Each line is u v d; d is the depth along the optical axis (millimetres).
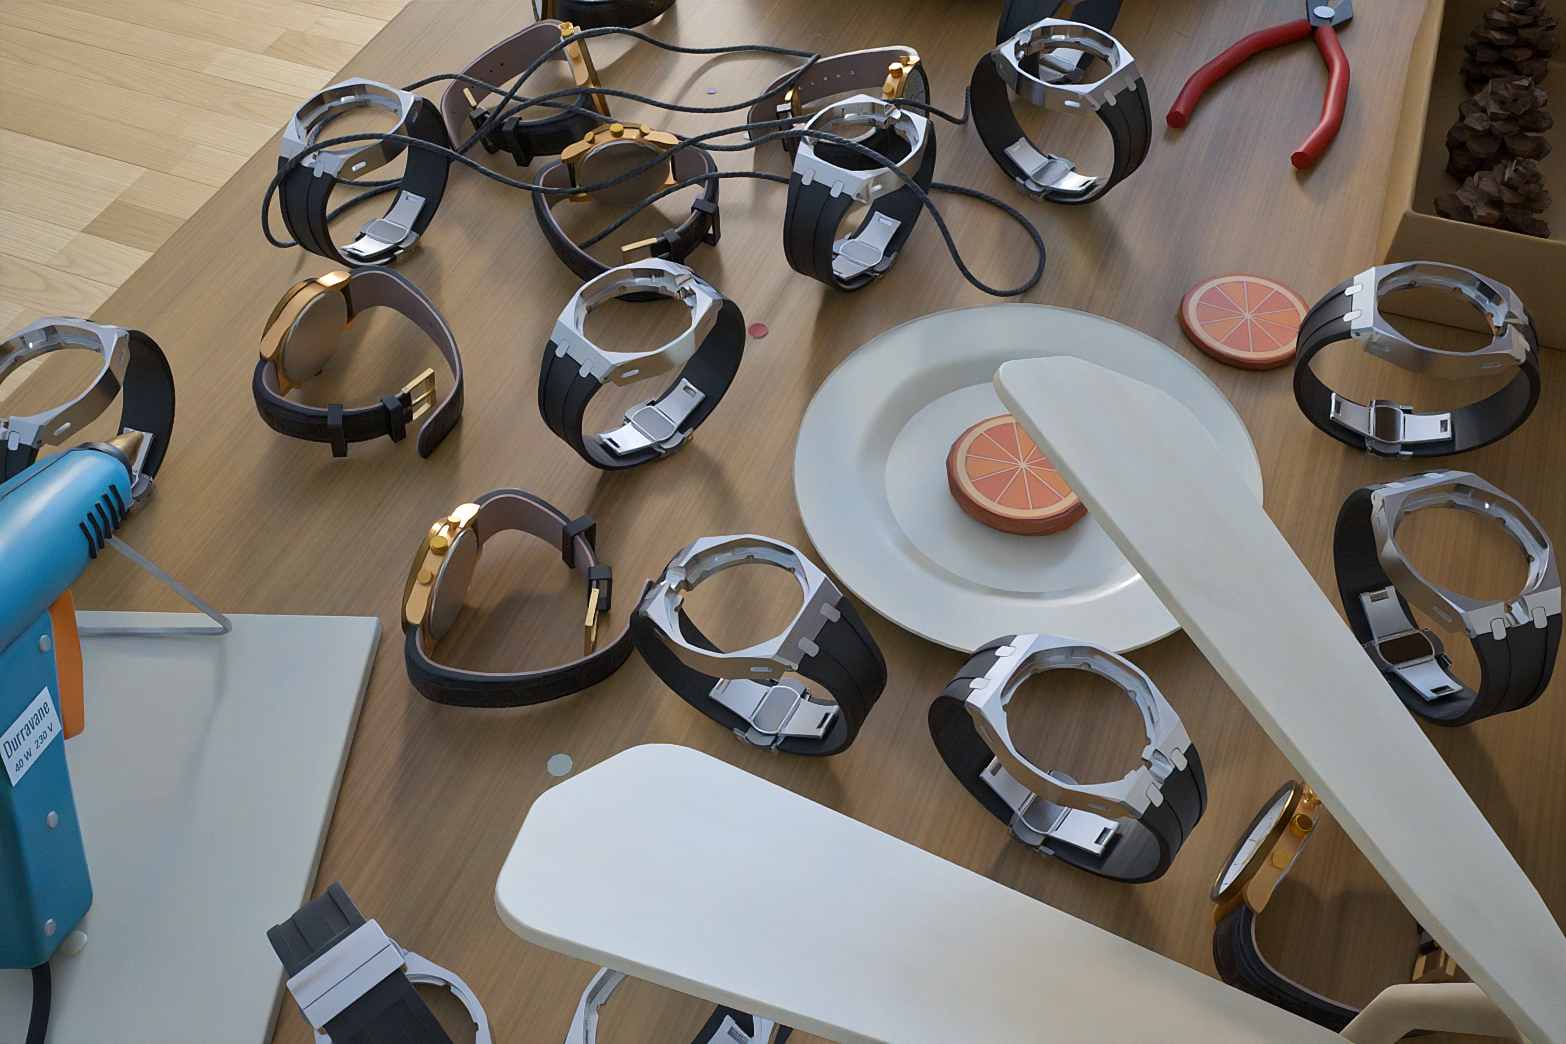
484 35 714
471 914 424
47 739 395
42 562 387
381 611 494
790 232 548
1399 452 518
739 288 591
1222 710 459
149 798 444
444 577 461
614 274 503
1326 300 498
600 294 503
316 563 509
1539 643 405
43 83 2014
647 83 684
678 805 170
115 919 419
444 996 409
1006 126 629
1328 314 492
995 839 434
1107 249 599
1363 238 598
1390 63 674
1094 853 419
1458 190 556
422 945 419
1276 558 193
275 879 426
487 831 441
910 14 713
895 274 594
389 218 616
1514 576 488
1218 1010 153
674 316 582
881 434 526
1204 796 389
